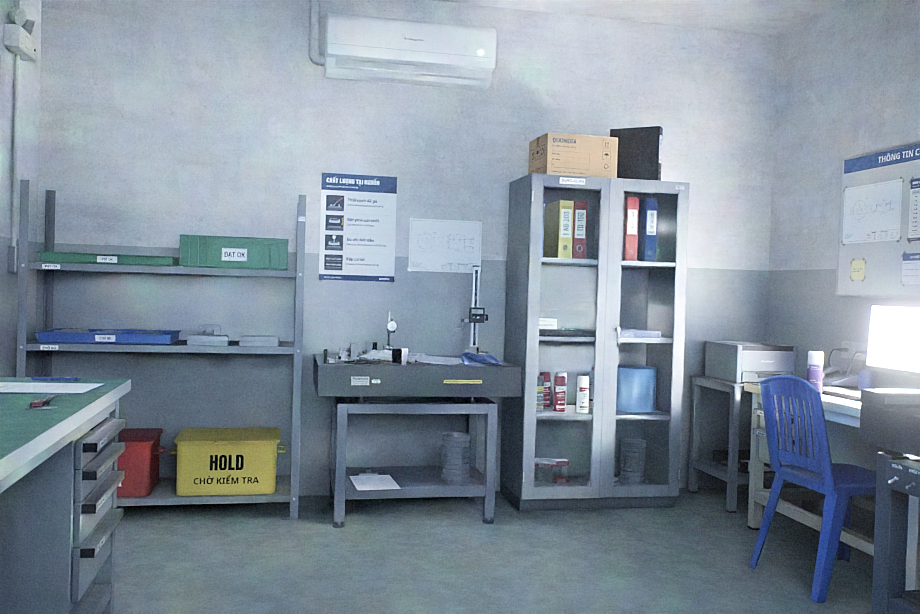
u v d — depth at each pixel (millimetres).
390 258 4662
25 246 3844
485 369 4055
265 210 4516
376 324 4657
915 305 3737
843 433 3869
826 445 3249
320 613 2962
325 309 4596
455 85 4650
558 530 4077
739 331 5117
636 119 4942
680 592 3284
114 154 4352
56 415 1961
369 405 4019
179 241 4429
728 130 5066
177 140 4414
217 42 4443
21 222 3838
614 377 4456
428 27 4453
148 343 4038
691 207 5029
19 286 3843
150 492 4075
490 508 4158
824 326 4602
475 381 4047
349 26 4366
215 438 4112
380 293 4657
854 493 3282
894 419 2667
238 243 4083
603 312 4433
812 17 4771
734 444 4503
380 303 4658
